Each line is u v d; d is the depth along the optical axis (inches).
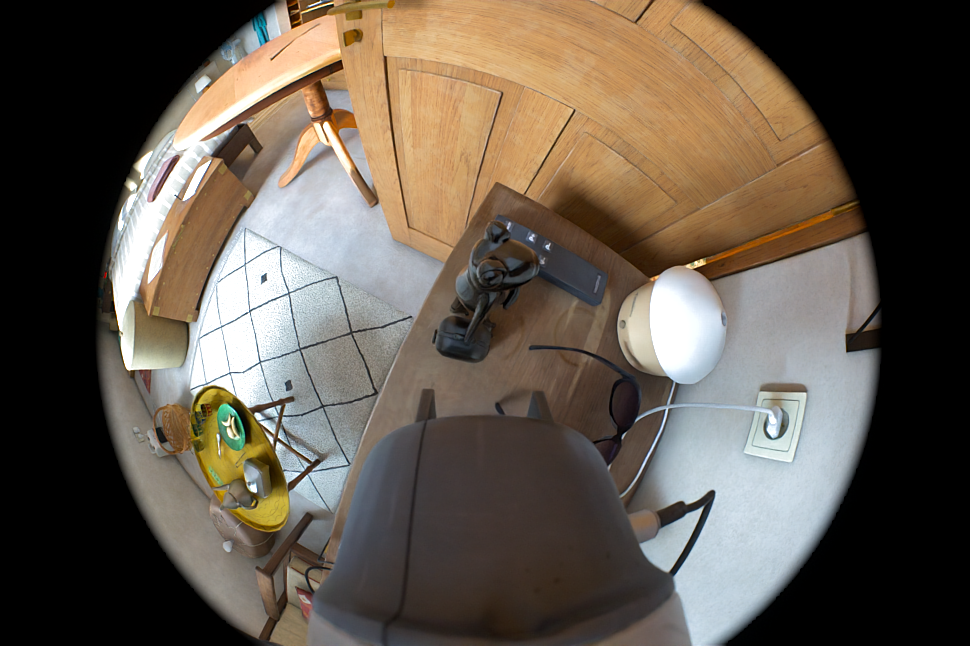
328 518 33.79
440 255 40.49
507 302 7.03
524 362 11.12
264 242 36.07
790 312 5.89
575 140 11.84
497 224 4.93
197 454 15.43
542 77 8.02
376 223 41.79
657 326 8.67
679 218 12.84
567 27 4.31
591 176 13.93
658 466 11.59
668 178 10.60
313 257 38.79
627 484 11.70
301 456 32.59
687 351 7.88
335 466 35.74
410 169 20.80
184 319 25.30
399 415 9.88
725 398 9.19
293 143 38.52
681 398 12.59
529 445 2.02
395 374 10.02
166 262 15.35
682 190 10.67
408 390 10.06
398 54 7.64
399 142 17.34
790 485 2.73
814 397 3.28
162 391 22.75
